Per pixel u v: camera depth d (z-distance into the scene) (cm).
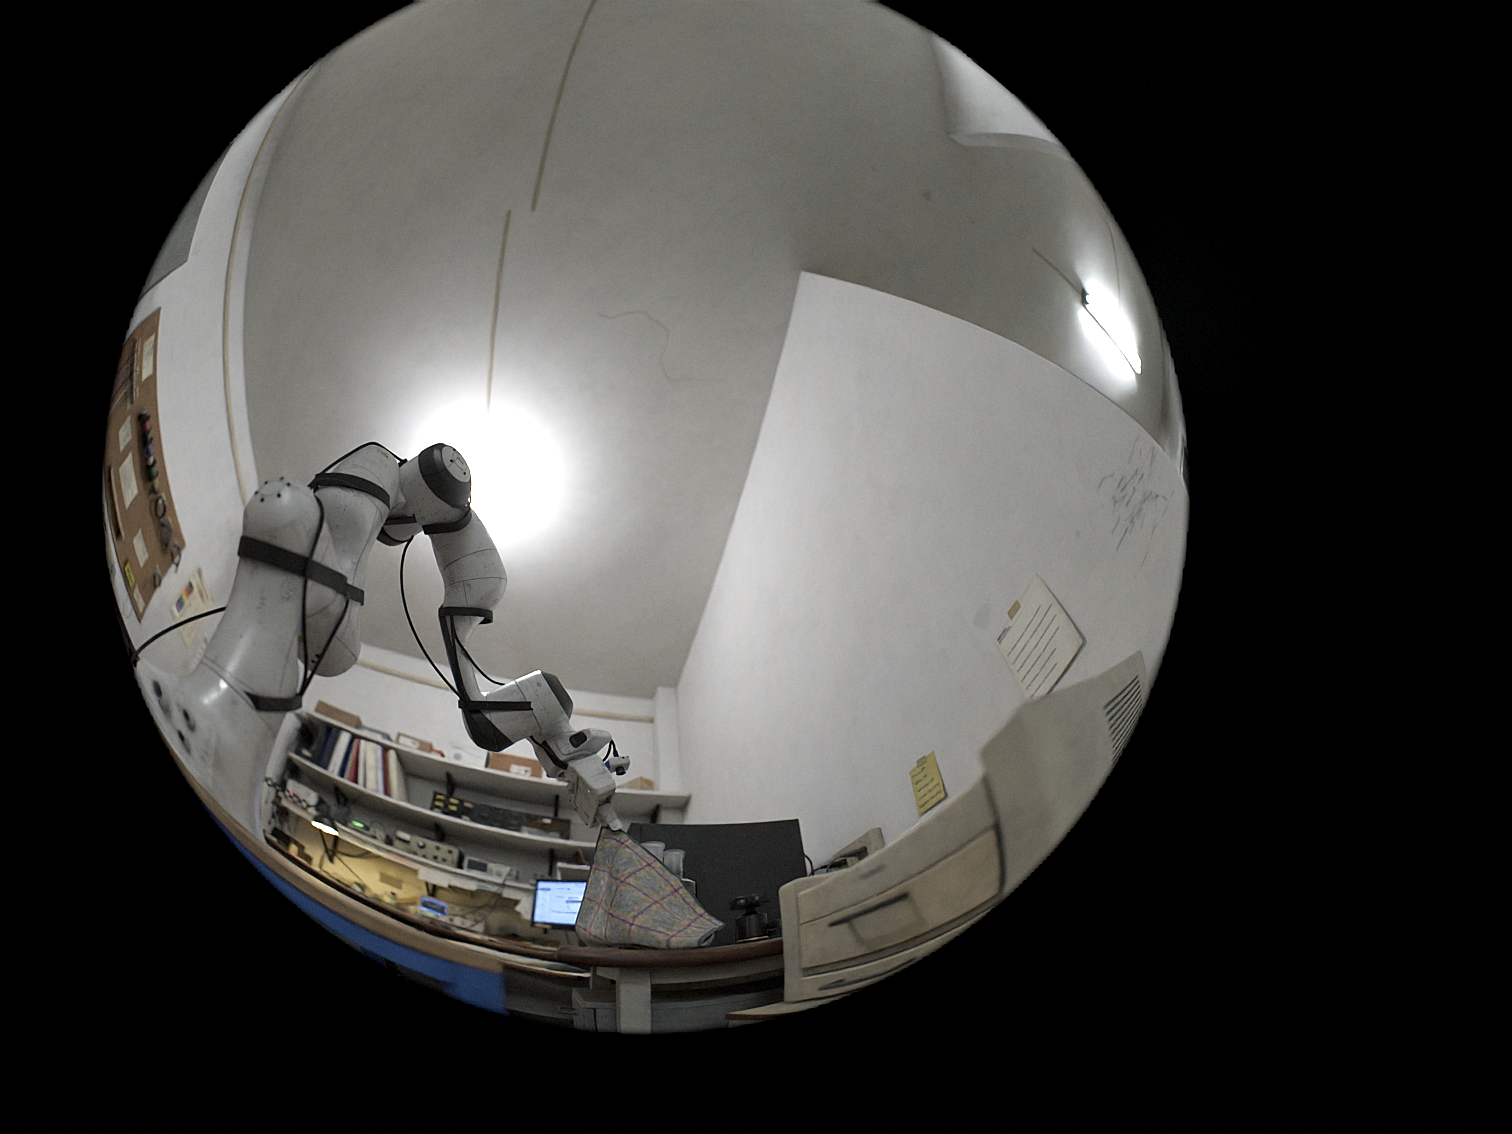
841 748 97.1
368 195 151.6
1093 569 38.9
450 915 114.2
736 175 156.4
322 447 212.7
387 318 182.5
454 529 74.1
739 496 227.7
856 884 24.0
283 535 35.1
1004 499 62.7
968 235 158.2
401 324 184.5
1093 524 40.3
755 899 43.8
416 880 150.5
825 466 139.8
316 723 196.8
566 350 193.5
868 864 24.2
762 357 194.8
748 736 158.8
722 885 72.0
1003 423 64.1
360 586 49.9
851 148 145.1
